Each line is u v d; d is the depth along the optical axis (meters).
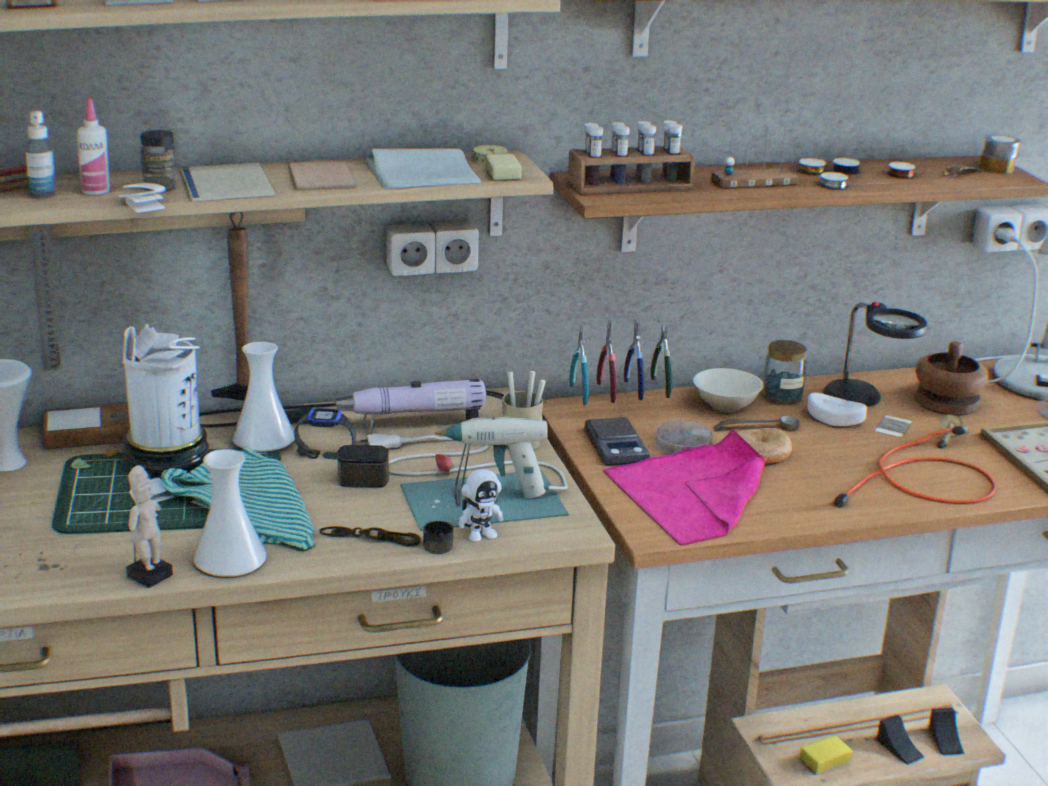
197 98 2.102
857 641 2.815
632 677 2.096
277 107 2.137
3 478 2.079
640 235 2.363
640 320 2.423
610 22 2.212
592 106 2.257
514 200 2.286
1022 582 2.774
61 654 1.854
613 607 2.636
